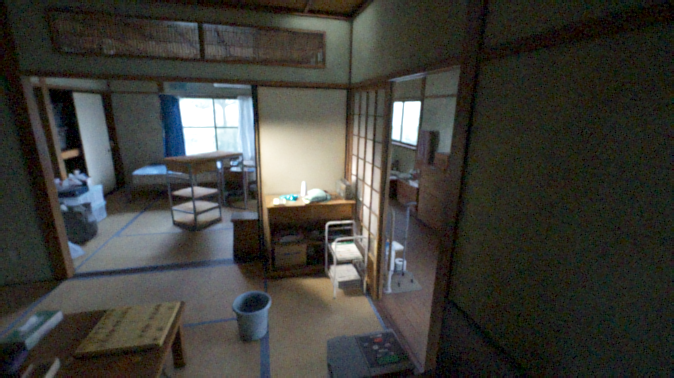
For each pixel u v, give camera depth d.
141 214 4.774
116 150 6.242
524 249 1.107
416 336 2.321
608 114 0.821
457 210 1.465
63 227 2.928
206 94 6.265
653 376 0.748
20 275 2.880
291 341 2.245
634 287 0.779
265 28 2.821
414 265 3.381
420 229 4.407
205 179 5.568
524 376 0.803
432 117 5.209
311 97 3.090
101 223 4.384
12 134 2.582
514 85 1.120
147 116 6.230
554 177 0.981
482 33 1.262
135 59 2.651
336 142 3.275
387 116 2.330
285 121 3.091
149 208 5.060
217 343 2.212
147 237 3.953
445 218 1.558
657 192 0.725
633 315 0.784
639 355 0.775
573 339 0.942
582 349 0.916
